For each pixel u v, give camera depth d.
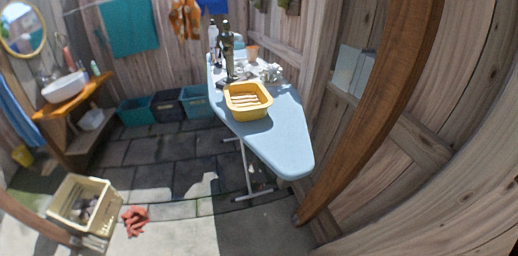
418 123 0.263
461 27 0.137
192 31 1.329
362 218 0.450
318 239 0.717
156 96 1.807
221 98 0.585
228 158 1.348
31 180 0.739
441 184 0.146
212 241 0.762
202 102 1.716
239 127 0.445
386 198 0.359
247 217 0.905
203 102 1.719
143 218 0.817
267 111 0.509
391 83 0.256
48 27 0.691
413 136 0.266
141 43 1.377
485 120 0.085
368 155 0.371
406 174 0.301
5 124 0.692
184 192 1.051
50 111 0.632
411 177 0.284
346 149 0.413
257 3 1.114
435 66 0.217
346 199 0.551
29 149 1.014
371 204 0.417
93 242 0.586
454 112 0.181
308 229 0.803
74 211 0.599
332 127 0.635
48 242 0.417
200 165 1.276
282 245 0.734
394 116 0.288
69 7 0.894
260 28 1.341
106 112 1.322
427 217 0.156
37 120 0.581
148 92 1.831
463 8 0.120
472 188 0.087
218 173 1.231
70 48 0.986
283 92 0.617
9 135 0.731
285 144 0.385
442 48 0.192
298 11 0.712
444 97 0.203
